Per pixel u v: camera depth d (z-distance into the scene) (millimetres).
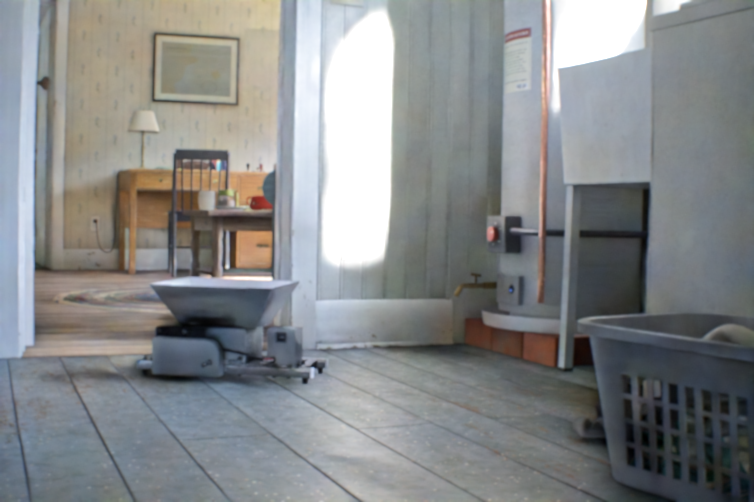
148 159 7502
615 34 3003
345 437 1952
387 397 2397
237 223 4665
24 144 2936
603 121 2597
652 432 1528
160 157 7538
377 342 3325
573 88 2717
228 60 7691
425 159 3373
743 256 1921
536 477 1664
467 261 3458
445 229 3417
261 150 7851
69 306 4479
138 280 6307
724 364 1378
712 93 2000
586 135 2675
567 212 2808
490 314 3172
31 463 1663
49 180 7313
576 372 2830
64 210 7273
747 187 1908
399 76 3319
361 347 3294
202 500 1492
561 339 2839
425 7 3343
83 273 6907
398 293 3361
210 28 7631
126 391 2388
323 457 1784
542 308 3063
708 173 2017
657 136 2175
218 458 1756
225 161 7319
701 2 2062
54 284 5818
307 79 3174
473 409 2261
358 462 1754
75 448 1788
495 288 3299
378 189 3311
